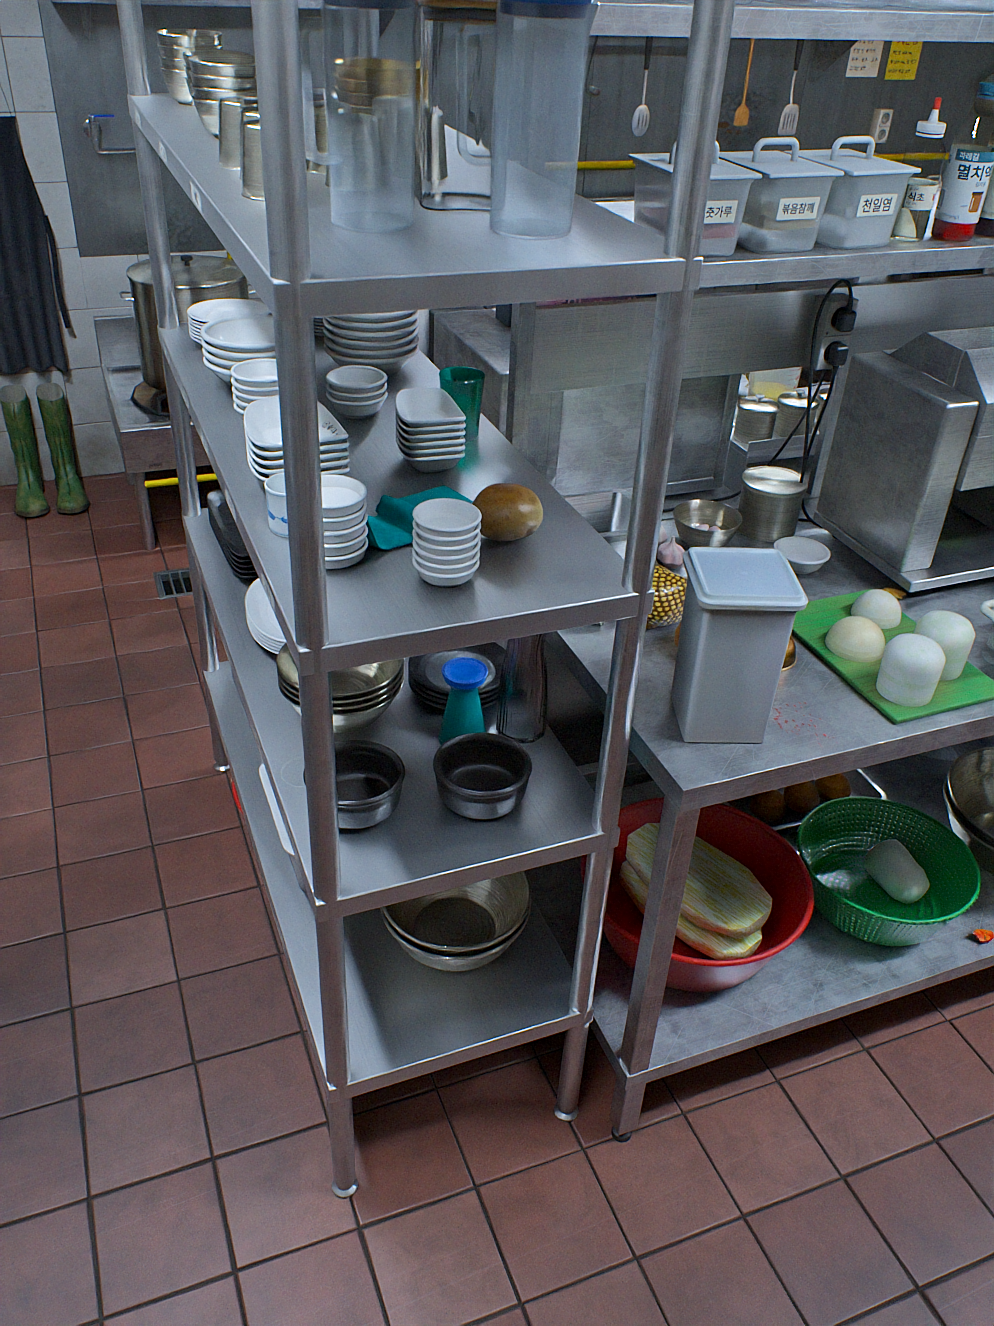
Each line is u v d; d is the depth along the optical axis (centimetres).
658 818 219.5
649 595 135.8
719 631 140.6
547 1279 173.6
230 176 135.8
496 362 190.7
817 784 239.7
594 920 167.6
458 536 129.3
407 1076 171.3
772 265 163.1
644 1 140.8
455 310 215.3
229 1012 212.5
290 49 89.2
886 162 168.5
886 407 182.0
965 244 176.2
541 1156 190.9
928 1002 222.4
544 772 167.9
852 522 195.2
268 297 101.9
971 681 165.3
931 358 179.2
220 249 379.8
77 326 376.0
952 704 160.0
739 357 192.8
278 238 97.1
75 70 336.3
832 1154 193.6
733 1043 188.6
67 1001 213.0
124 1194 181.8
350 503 131.1
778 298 189.2
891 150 456.7
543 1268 174.9
